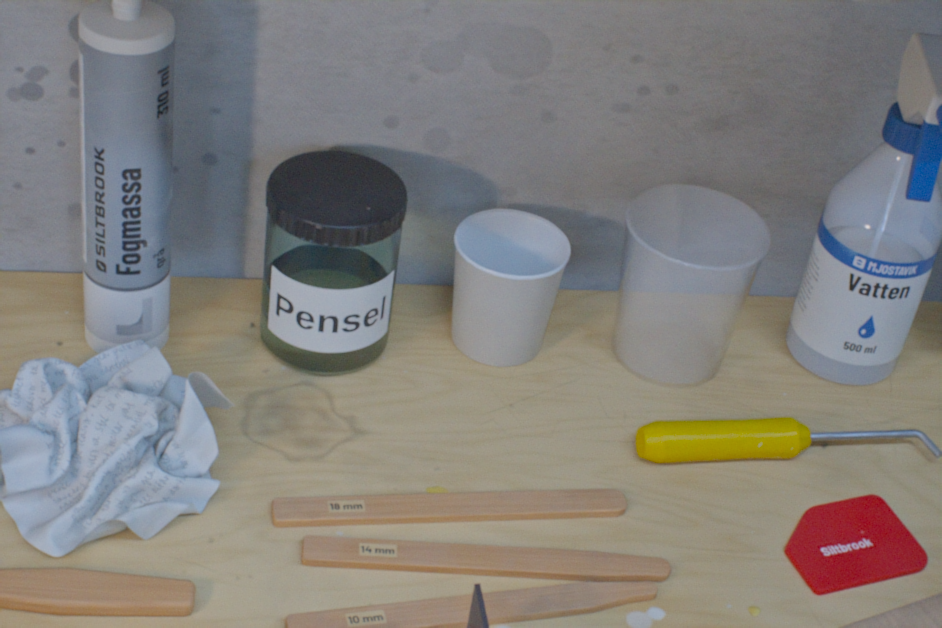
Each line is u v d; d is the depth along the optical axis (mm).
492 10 952
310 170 947
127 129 868
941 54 927
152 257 926
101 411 864
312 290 932
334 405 955
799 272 1102
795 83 1009
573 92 993
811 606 875
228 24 937
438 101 985
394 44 958
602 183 1037
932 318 1109
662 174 1039
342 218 912
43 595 796
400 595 842
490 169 1020
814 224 1078
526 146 1013
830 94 1017
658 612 856
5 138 964
